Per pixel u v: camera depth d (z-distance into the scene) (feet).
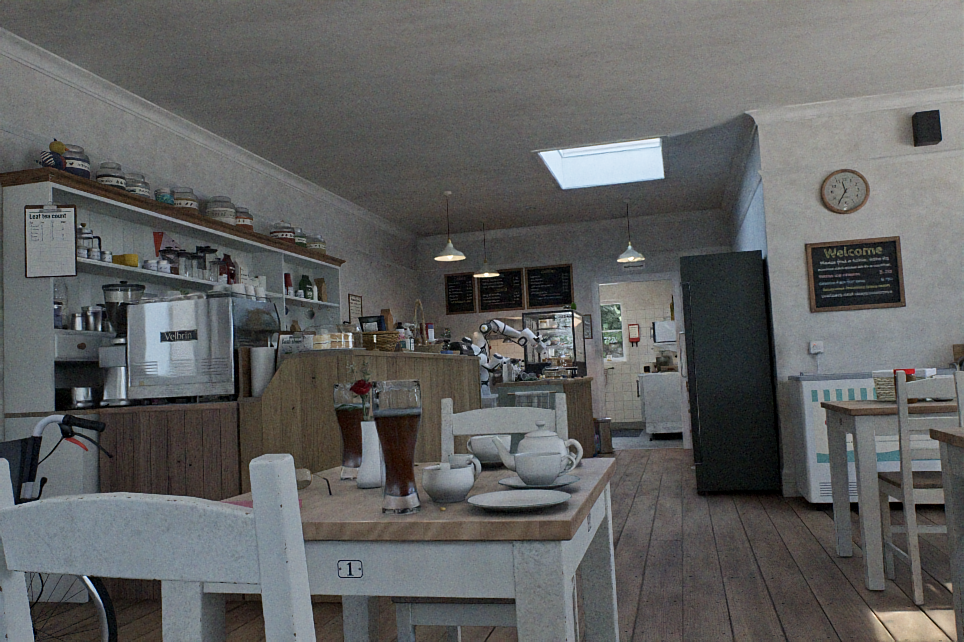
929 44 15.562
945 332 18.018
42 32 13.138
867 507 10.791
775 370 19.149
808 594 10.737
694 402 19.627
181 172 17.915
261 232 21.220
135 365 12.703
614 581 6.032
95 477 12.622
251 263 20.484
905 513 10.188
